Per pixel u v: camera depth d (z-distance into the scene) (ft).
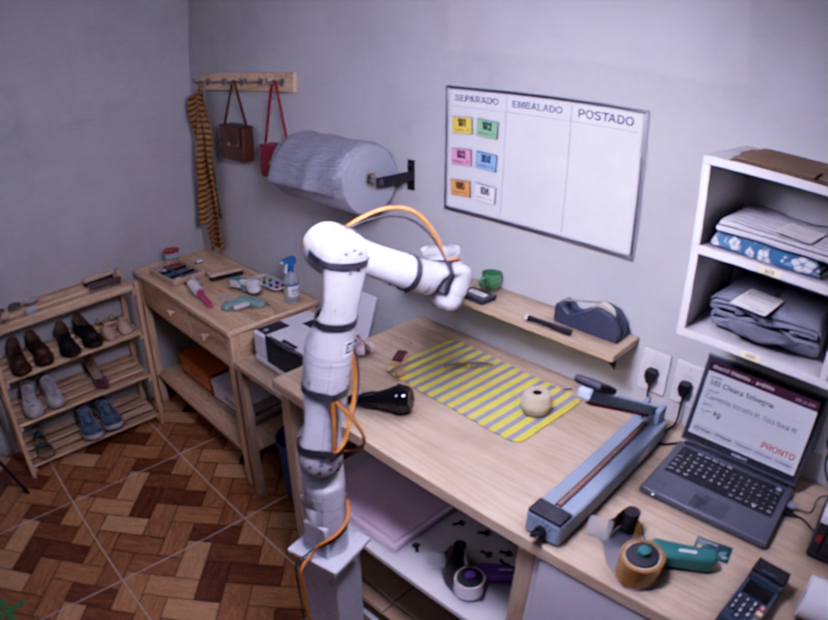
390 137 6.577
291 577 7.115
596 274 5.300
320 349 3.671
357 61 6.563
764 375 4.271
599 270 5.266
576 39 4.681
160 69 8.939
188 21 8.948
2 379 7.646
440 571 5.347
